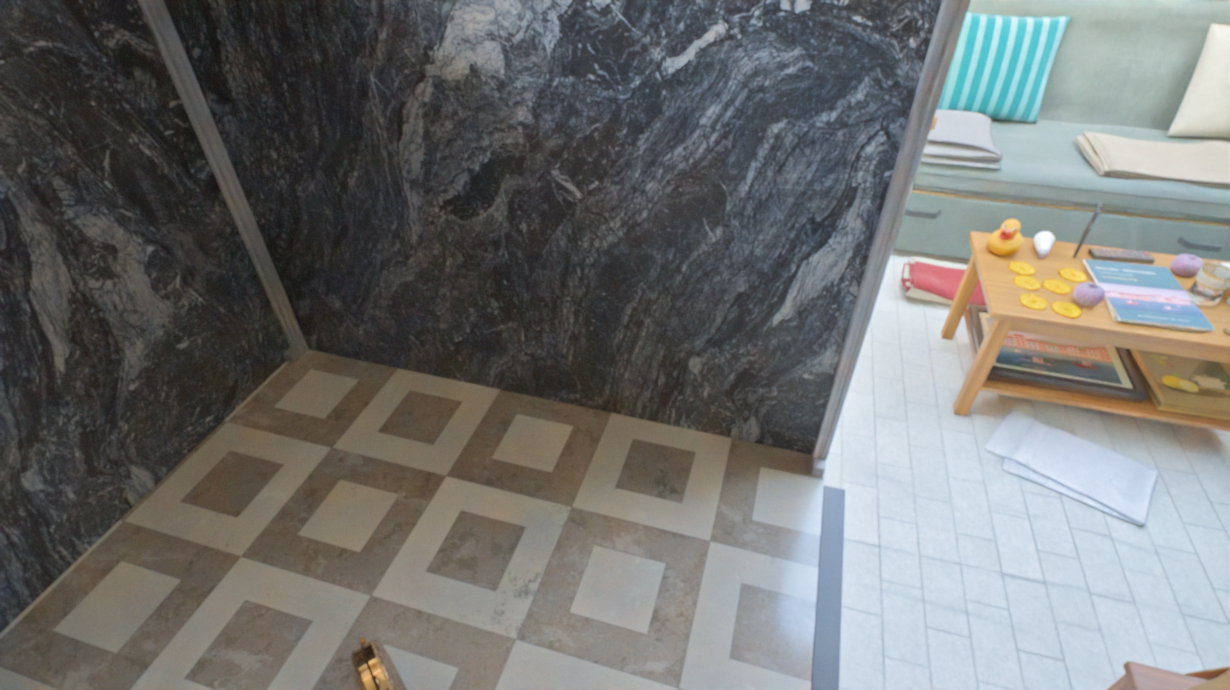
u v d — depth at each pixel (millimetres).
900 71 613
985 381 2002
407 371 1116
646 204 781
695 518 880
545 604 786
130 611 784
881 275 729
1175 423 2038
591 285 883
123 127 796
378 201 899
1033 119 2808
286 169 910
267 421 1027
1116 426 2030
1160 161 2452
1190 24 2593
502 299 948
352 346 1120
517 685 714
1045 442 1952
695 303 852
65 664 736
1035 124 2831
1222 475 1879
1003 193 2511
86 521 841
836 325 811
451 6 698
